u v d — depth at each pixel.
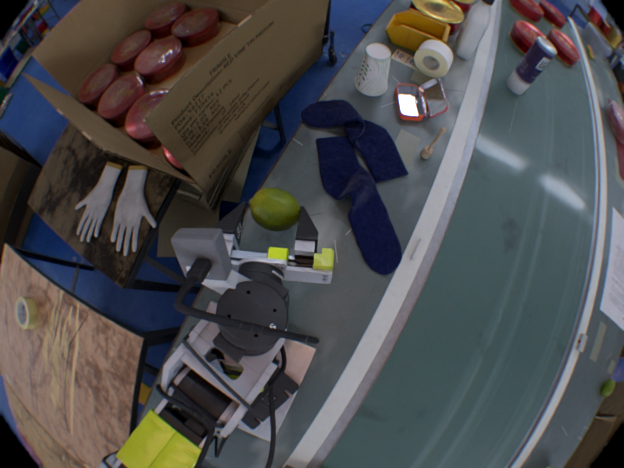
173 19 0.769
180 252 0.189
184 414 0.285
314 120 0.595
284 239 0.545
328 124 0.589
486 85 0.648
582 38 0.780
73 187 0.695
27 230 1.341
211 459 0.438
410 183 0.569
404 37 0.629
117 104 0.681
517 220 0.554
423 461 0.437
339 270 0.530
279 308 0.224
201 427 0.217
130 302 1.245
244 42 0.428
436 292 0.523
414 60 0.616
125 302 1.244
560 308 0.503
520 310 0.507
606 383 0.406
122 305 1.240
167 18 0.774
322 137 0.595
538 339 0.489
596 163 0.598
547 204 0.563
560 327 0.492
